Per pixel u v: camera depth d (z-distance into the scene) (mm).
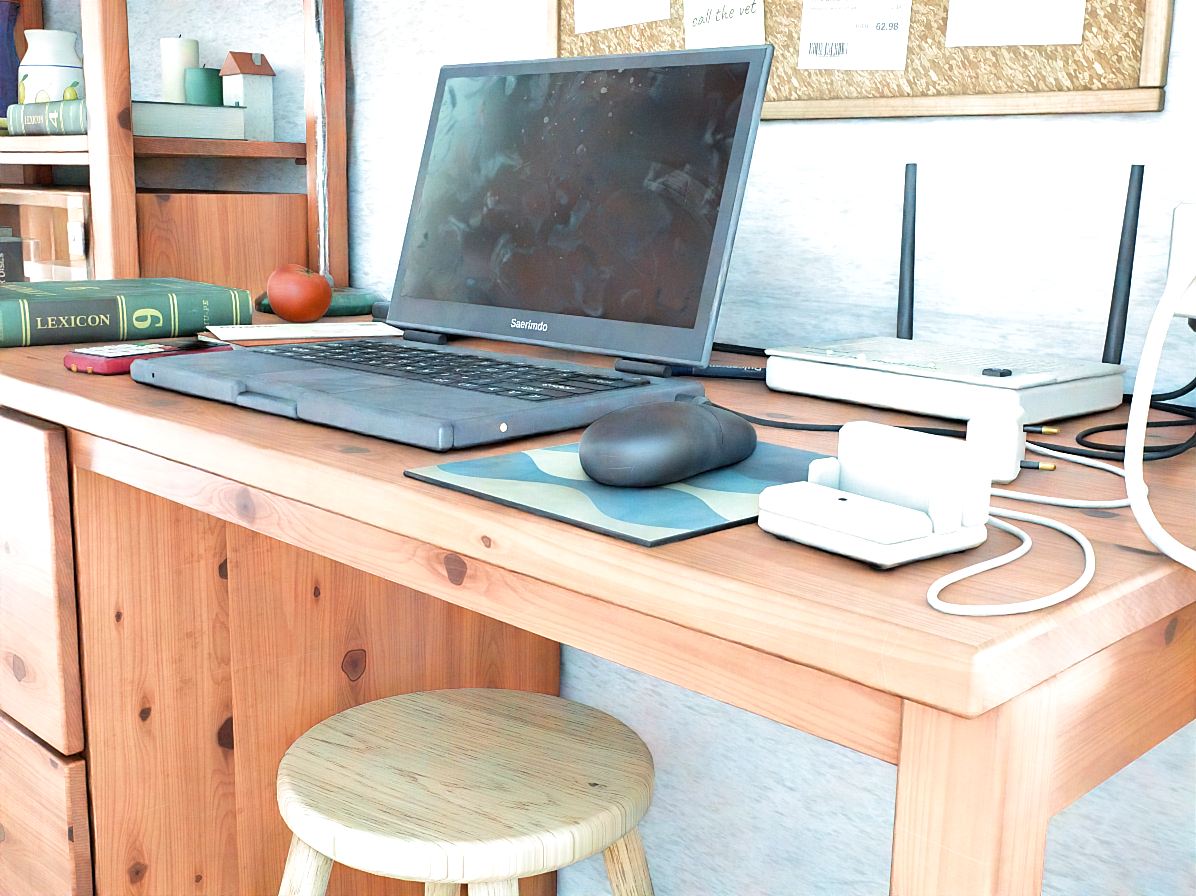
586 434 642
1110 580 515
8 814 1145
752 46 889
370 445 746
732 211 879
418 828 926
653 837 1384
